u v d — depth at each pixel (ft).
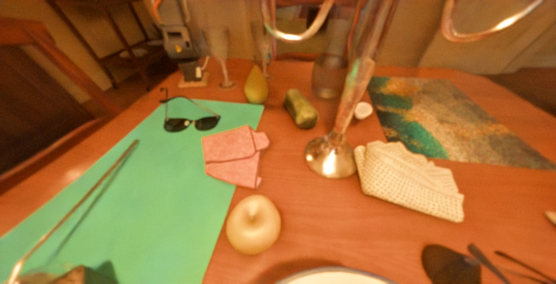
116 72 6.893
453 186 1.015
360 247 0.834
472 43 6.648
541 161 1.194
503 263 0.815
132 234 0.868
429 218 0.932
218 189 1.030
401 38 7.367
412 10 6.749
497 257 0.828
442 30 0.665
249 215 0.751
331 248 0.829
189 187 1.040
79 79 1.681
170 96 1.755
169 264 0.783
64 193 1.025
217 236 0.856
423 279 0.762
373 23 0.642
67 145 1.644
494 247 0.854
